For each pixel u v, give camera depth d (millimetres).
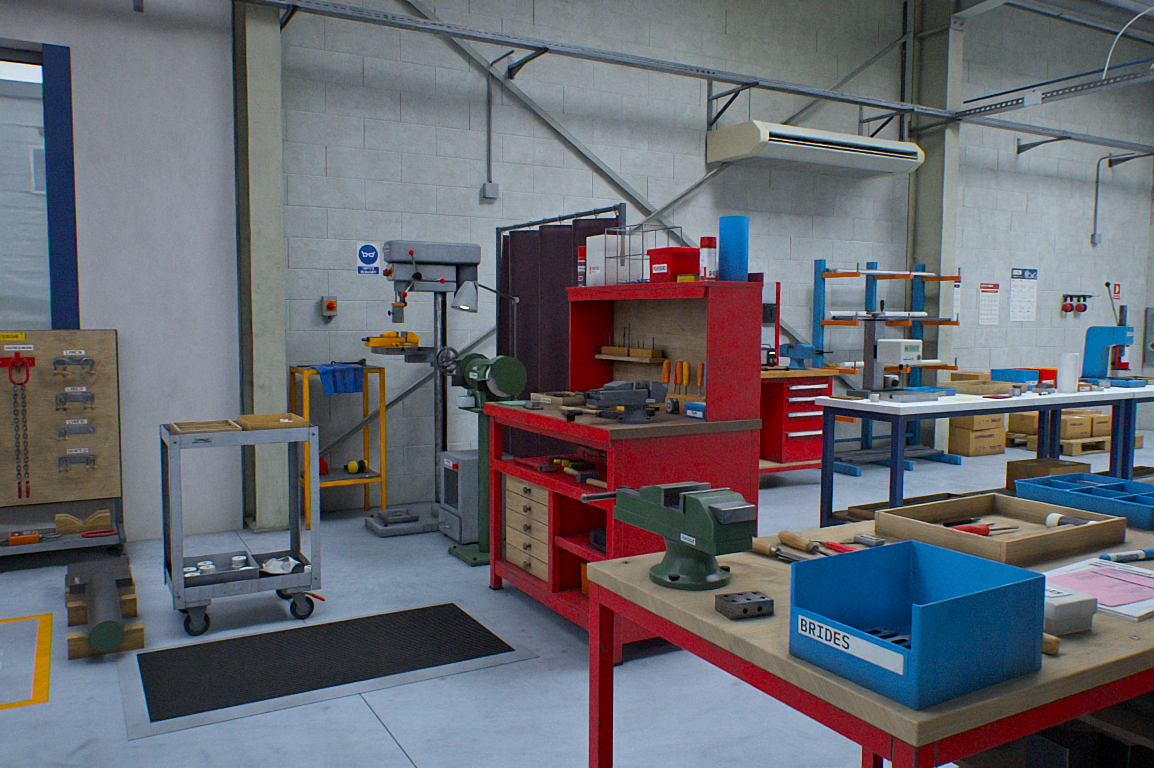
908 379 8682
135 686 3152
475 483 5116
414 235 6174
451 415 6399
